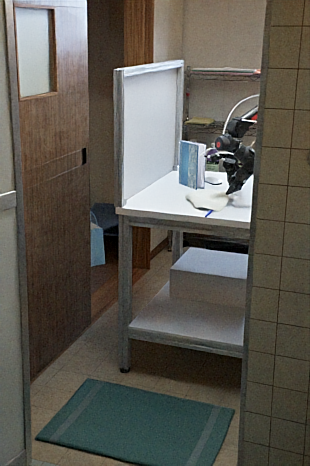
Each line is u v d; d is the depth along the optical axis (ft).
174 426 8.610
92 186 16.823
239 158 9.059
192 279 10.494
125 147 9.277
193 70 14.123
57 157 9.622
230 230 8.771
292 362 6.314
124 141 8.947
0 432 7.287
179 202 9.456
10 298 7.047
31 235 9.158
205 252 11.361
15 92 6.580
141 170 10.010
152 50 12.781
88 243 11.005
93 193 16.868
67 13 9.457
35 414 8.869
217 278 10.346
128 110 9.231
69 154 9.975
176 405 9.047
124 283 9.527
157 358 10.354
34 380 9.689
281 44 5.568
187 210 9.053
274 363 6.379
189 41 15.005
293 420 6.477
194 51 15.027
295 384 6.366
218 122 15.139
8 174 6.707
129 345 9.856
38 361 9.806
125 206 9.201
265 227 6.039
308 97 5.609
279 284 6.144
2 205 6.672
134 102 9.416
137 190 9.941
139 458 7.961
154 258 14.761
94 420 8.711
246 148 9.018
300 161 5.773
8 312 7.057
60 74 9.442
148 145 10.184
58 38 9.282
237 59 14.757
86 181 10.654
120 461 7.961
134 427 8.574
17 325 7.225
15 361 7.300
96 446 8.168
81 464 7.903
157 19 13.344
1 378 7.142
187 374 9.904
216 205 9.189
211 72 14.026
